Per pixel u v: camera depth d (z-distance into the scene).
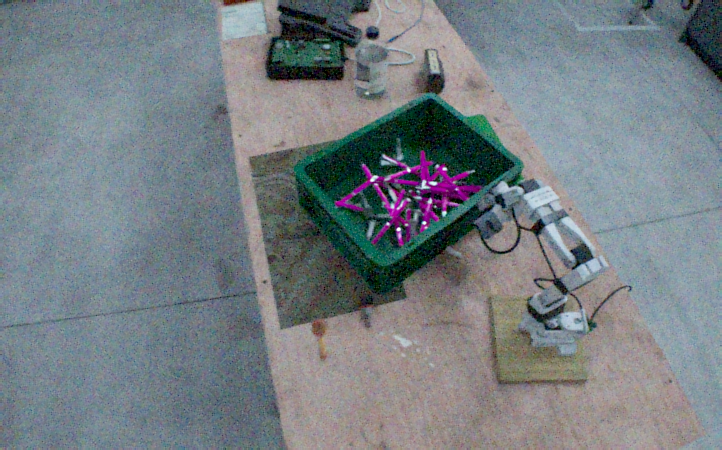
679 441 0.723
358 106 1.221
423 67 1.280
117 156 2.214
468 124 1.009
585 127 2.372
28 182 2.114
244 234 1.952
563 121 2.394
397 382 0.801
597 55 2.778
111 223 1.976
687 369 1.597
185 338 1.676
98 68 2.650
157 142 2.270
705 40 2.711
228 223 1.984
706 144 2.330
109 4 3.118
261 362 1.630
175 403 1.533
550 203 0.696
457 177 1.008
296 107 1.217
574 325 0.768
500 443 0.738
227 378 1.592
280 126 1.174
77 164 2.183
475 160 1.044
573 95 2.527
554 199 0.694
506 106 1.232
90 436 1.447
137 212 2.013
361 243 0.829
